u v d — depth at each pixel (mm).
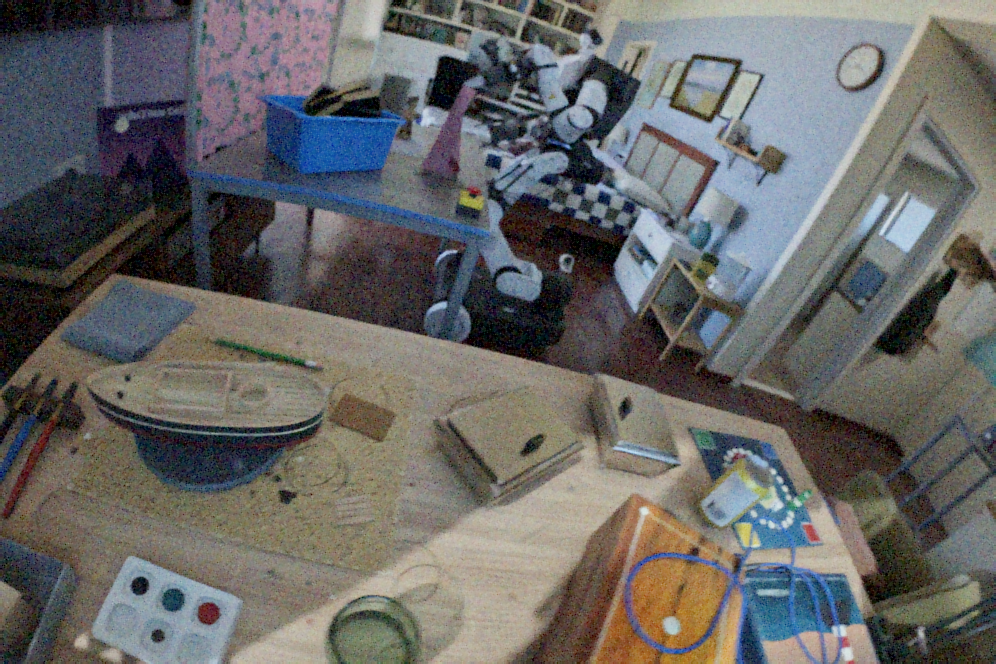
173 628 287
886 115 1305
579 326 2441
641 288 2747
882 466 2690
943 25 902
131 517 340
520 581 436
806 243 1851
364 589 381
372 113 1135
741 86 2315
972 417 2315
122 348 449
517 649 381
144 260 1087
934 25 934
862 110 1407
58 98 775
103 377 354
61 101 793
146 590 298
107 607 267
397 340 654
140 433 366
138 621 272
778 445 805
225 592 332
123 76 1009
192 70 768
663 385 2288
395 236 2566
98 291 523
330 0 1456
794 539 605
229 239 1579
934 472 2601
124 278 561
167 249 1155
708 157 2625
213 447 400
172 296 556
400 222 1127
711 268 2215
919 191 2856
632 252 3023
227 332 555
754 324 2237
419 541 436
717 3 2556
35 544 277
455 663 356
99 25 782
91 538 308
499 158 2645
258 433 390
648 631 325
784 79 1924
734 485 520
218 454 397
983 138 1234
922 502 2559
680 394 2284
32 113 705
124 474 363
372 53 4421
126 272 1107
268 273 1924
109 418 355
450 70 4279
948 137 1285
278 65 1261
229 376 409
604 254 3524
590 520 522
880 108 1297
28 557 261
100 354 451
